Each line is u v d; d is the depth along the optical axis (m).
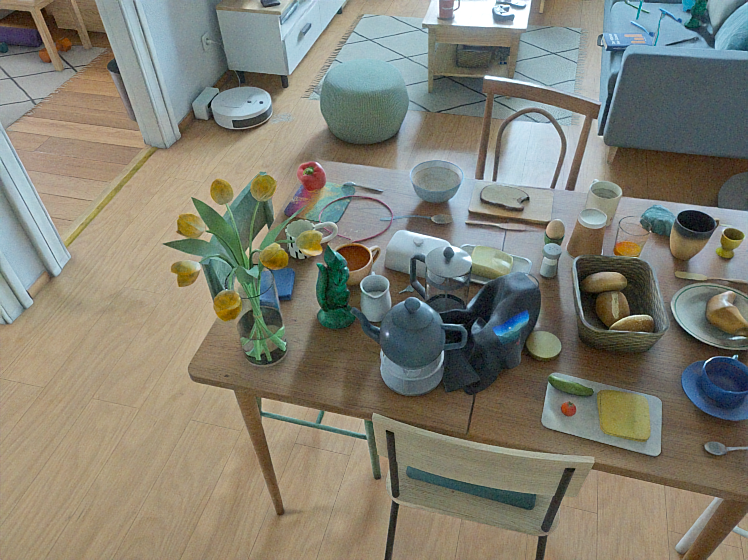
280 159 3.299
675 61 2.691
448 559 1.817
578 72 3.826
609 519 1.882
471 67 3.637
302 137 3.442
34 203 2.562
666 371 1.338
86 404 2.249
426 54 4.073
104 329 2.499
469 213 1.737
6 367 2.384
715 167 3.091
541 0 4.398
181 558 1.851
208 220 1.236
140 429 2.166
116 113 3.698
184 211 3.017
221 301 1.086
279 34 3.575
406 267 1.567
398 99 3.229
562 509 1.908
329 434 2.120
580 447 1.220
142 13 3.018
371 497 1.957
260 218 1.780
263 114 3.513
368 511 1.926
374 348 1.412
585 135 2.003
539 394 1.309
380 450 1.301
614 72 2.942
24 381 2.334
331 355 1.403
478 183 1.816
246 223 1.710
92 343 2.450
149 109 3.254
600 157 3.193
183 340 2.442
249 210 1.711
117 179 3.225
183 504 1.968
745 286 1.502
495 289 1.415
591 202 1.635
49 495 2.010
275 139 3.438
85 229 2.948
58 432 2.173
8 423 2.208
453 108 3.585
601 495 1.935
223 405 2.221
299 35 3.789
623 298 1.426
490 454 1.143
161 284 2.667
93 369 2.359
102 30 4.413
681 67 2.696
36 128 3.608
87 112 3.717
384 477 2.002
